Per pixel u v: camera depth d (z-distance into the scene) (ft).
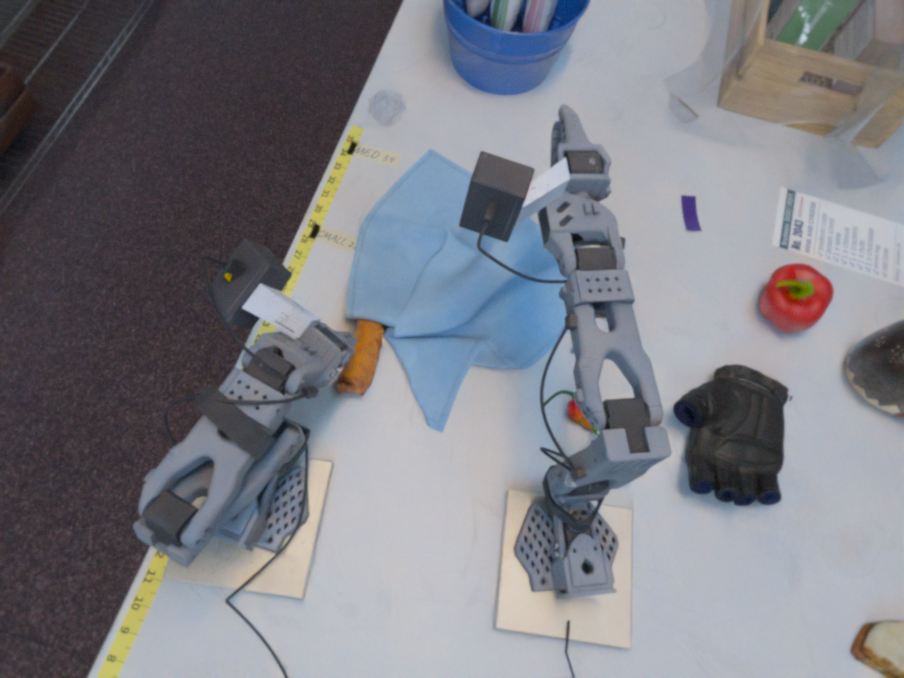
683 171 3.000
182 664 2.002
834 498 2.410
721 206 2.934
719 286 2.754
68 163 6.188
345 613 2.100
